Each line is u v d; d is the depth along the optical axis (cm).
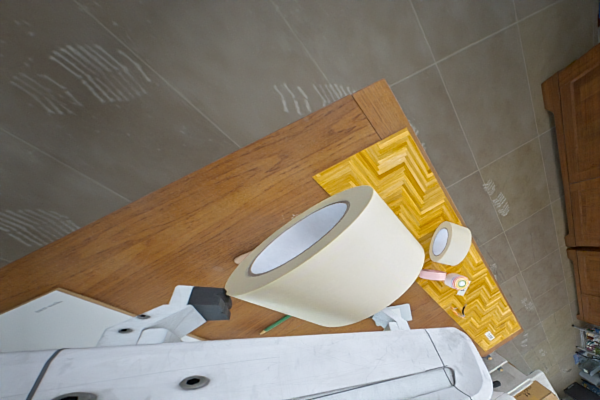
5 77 50.7
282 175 33.5
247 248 36.7
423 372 11.5
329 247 8.4
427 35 75.9
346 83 74.1
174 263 33.8
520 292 182.2
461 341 14.2
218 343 7.8
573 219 147.4
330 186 36.6
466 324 72.9
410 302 57.9
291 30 63.6
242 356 7.9
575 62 86.3
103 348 6.4
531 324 220.2
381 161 37.6
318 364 9.0
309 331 50.1
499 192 121.8
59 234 66.4
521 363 262.9
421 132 90.8
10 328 30.2
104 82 56.1
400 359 11.1
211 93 63.8
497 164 112.3
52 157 58.9
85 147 60.1
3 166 56.6
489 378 12.5
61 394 5.5
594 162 110.5
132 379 6.2
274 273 9.2
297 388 8.0
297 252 14.8
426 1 71.4
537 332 235.5
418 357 11.7
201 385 6.7
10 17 47.5
